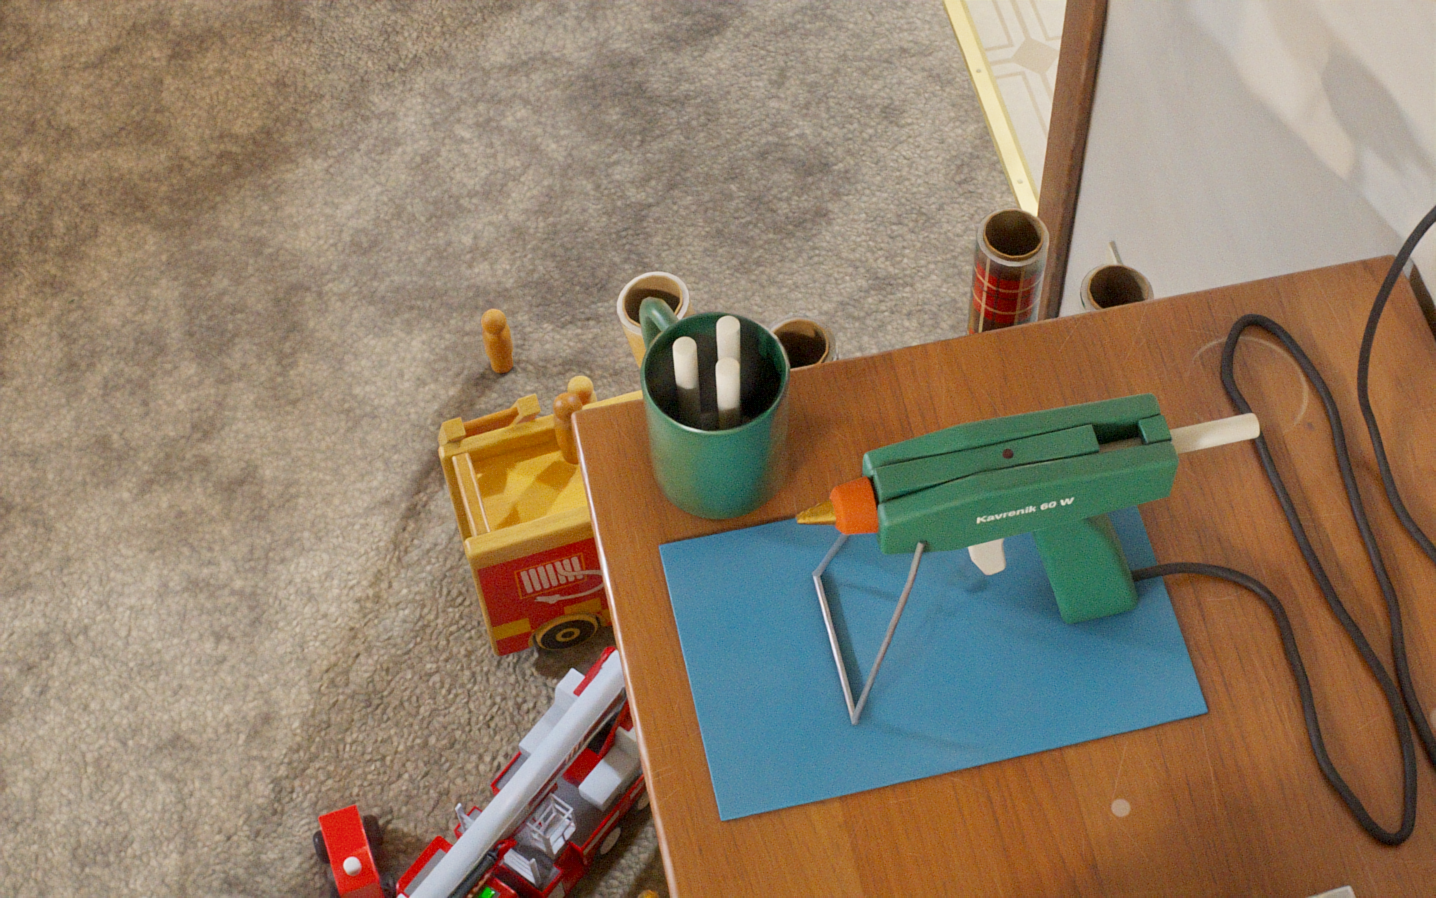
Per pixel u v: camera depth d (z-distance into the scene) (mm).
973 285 1339
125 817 1919
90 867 1893
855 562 1071
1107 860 987
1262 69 1347
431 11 2437
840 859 990
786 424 1053
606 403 1896
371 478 2108
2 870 1891
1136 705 1026
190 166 2325
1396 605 1047
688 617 1057
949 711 1027
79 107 2376
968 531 936
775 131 2332
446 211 2283
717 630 1053
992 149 2313
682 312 1281
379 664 2000
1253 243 1431
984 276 1315
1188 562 1059
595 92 2366
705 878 987
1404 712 1017
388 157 2324
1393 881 976
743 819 1002
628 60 2391
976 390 1126
